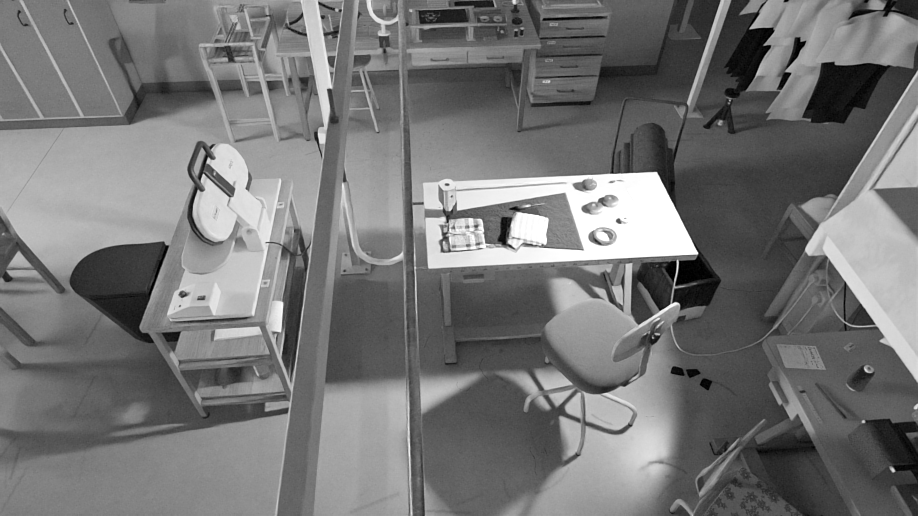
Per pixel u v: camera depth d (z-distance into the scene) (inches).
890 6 125.48
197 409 110.57
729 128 180.31
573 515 100.62
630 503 102.07
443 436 110.58
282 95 194.22
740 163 169.64
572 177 116.31
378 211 154.55
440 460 107.32
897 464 70.30
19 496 102.45
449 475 105.38
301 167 167.45
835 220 24.37
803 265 116.35
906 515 70.72
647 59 200.04
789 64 151.89
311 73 188.61
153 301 94.87
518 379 119.26
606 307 104.42
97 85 170.26
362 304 132.68
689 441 110.10
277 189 112.80
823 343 88.76
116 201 156.87
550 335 100.24
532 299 133.91
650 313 131.24
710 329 128.23
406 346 42.01
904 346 21.28
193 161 88.23
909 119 90.38
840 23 129.29
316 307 32.39
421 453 36.49
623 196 112.35
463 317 130.23
